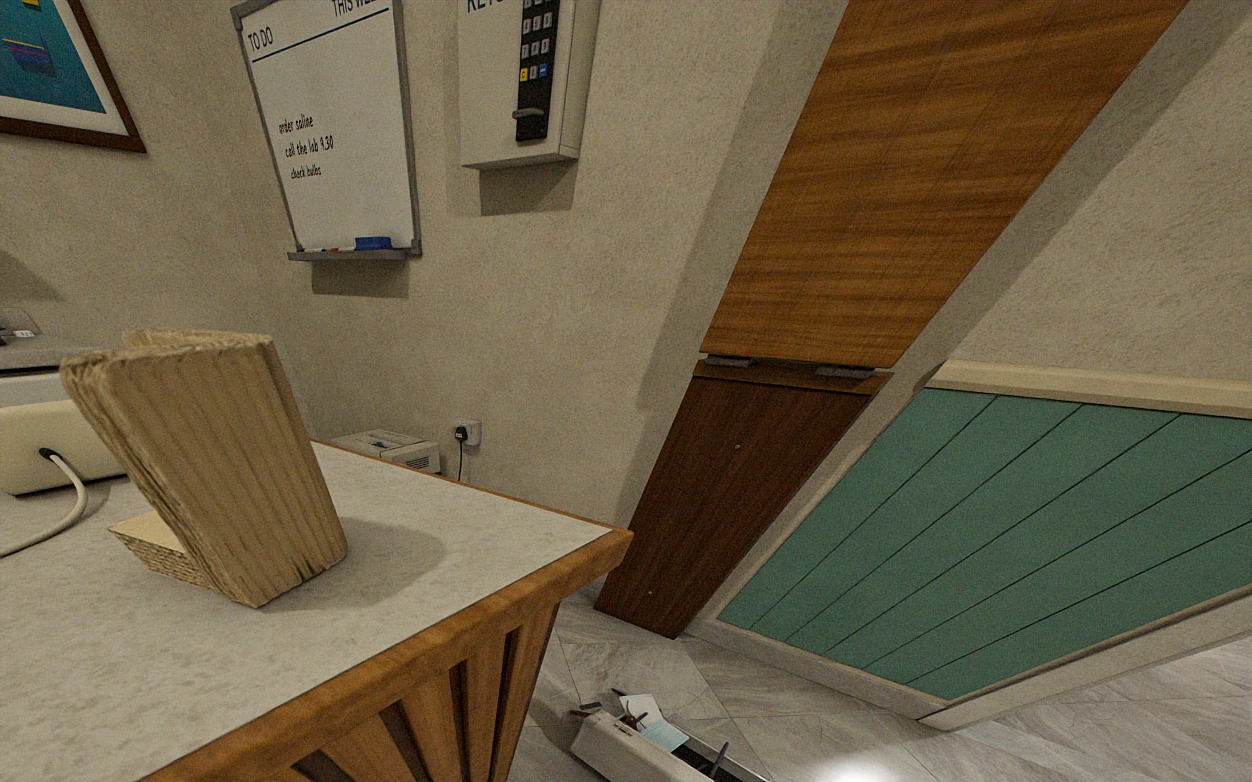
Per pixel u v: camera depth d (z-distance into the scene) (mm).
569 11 632
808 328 689
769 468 904
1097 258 563
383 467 346
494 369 1203
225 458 147
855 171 561
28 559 230
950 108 494
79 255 1187
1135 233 536
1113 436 654
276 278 1441
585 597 1651
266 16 910
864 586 1029
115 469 312
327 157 1046
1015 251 594
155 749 139
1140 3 404
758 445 885
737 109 646
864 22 488
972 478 781
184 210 1261
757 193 693
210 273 1389
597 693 1270
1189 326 559
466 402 1344
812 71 587
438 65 811
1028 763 1098
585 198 823
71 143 1063
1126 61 424
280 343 1652
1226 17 431
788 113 622
